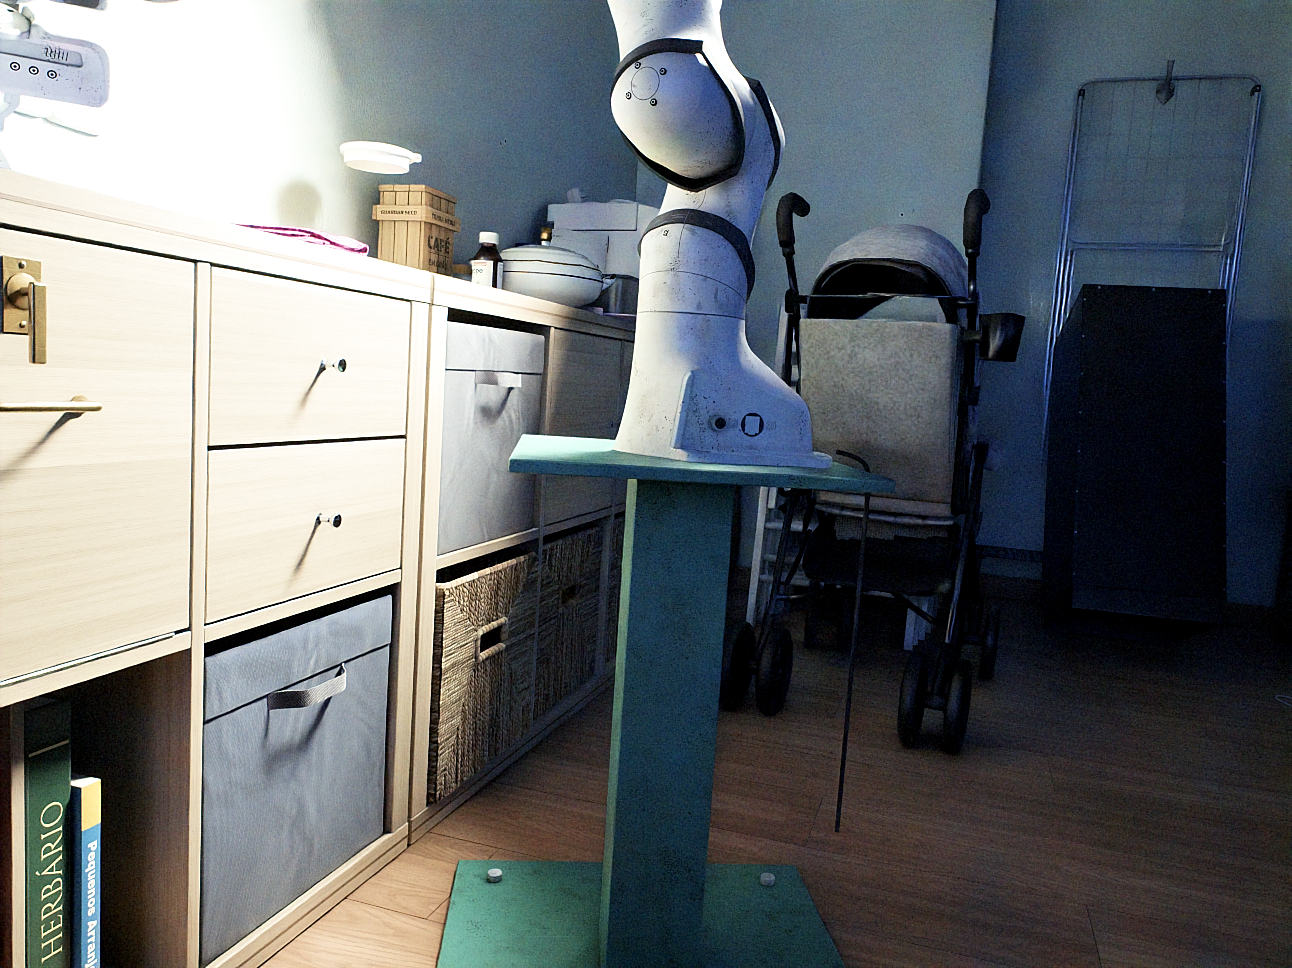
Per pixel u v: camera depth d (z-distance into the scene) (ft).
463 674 4.596
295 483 3.326
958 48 9.179
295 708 3.488
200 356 2.855
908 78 9.338
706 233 3.047
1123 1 9.940
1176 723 6.763
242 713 3.223
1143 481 8.339
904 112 9.375
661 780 3.246
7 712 2.505
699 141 2.905
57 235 2.394
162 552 2.793
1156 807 5.288
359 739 3.906
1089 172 10.168
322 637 3.587
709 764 3.256
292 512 3.326
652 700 3.211
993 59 10.362
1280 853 4.824
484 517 4.756
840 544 7.523
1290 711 7.226
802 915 3.881
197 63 4.476
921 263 5.761
